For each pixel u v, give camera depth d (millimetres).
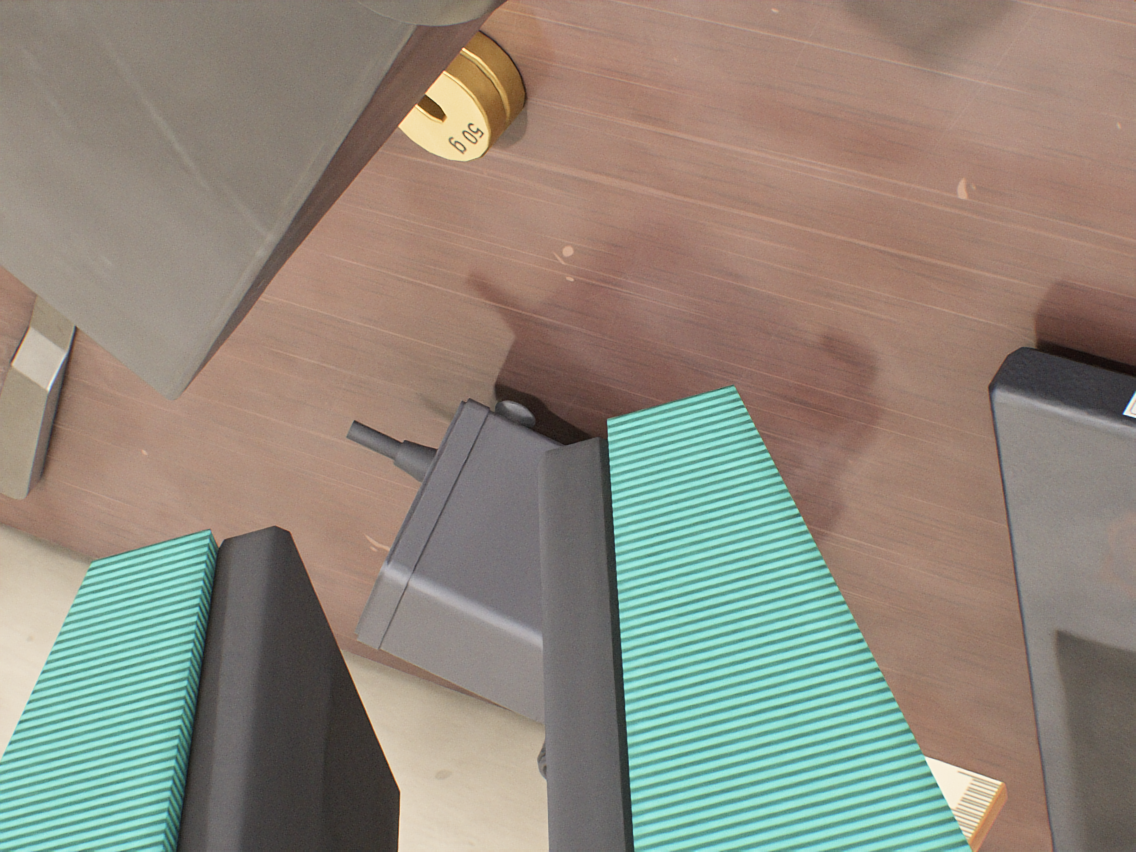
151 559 74
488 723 974
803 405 749
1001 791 630
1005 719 805
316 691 73
